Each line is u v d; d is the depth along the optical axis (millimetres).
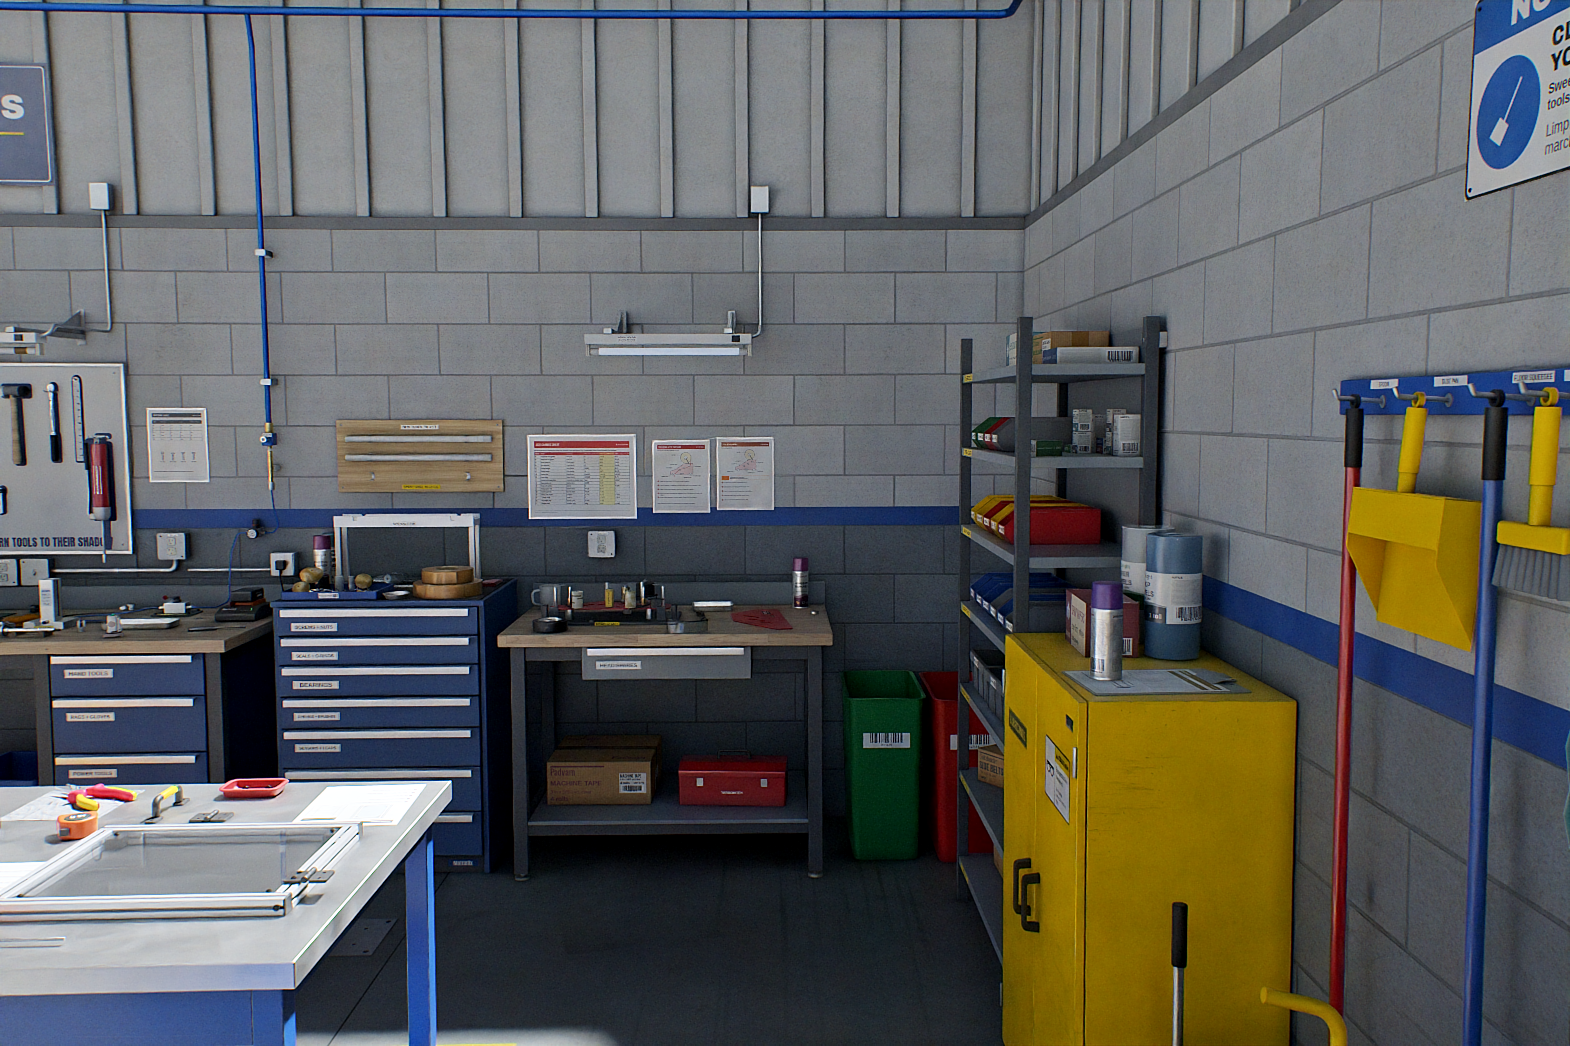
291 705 4527
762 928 4138
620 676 4498
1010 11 4834
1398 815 2077
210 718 4455
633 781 4739
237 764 4712
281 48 4976
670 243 5053
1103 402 3771
